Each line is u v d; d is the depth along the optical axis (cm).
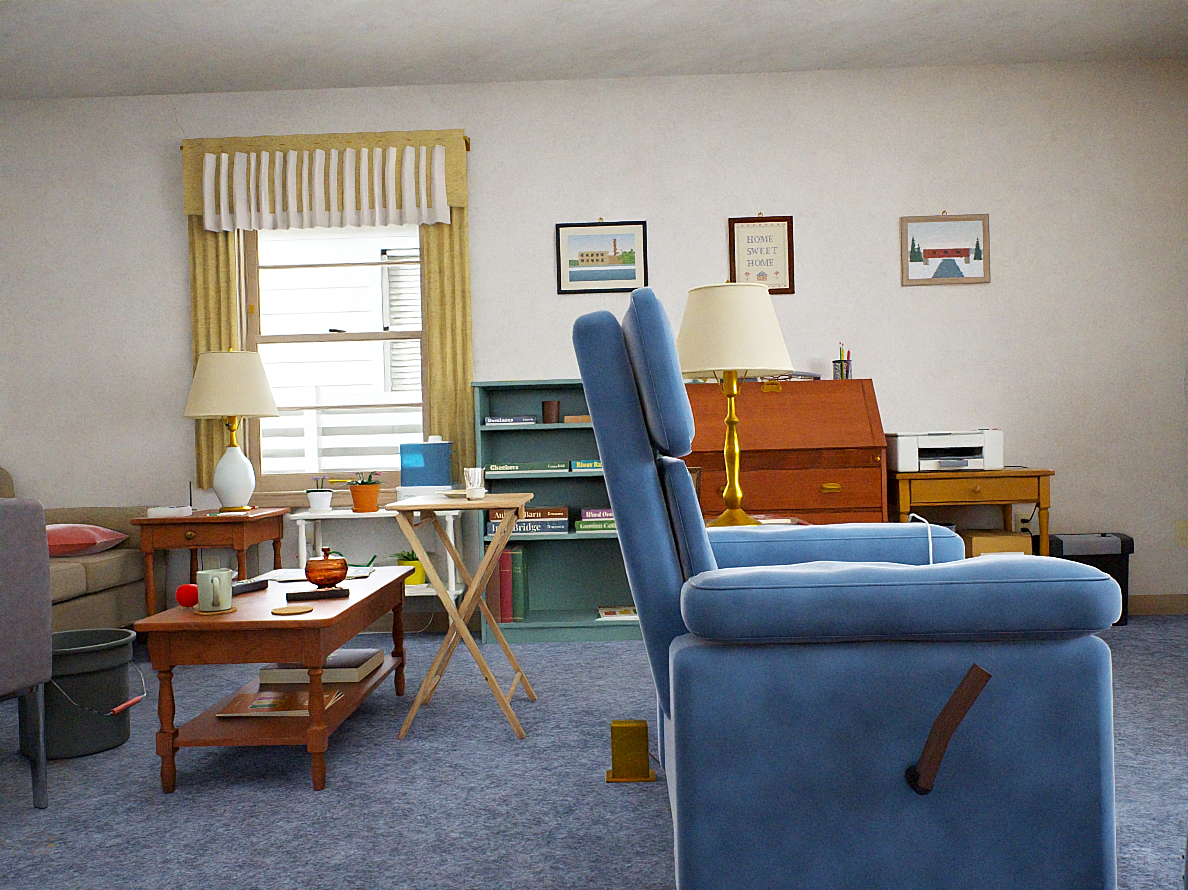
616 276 433.7
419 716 299.4
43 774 229.3
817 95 431.9
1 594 217.5
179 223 439.3
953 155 430.7
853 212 432.0
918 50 412.6
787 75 432.1
